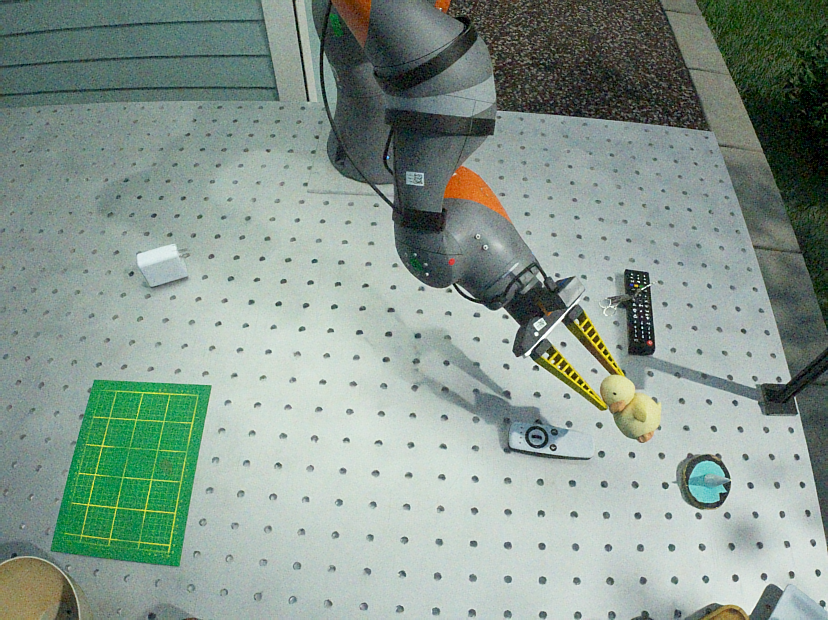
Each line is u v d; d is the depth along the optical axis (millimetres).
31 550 820
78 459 901
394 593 817
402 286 1098
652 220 1201
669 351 1036
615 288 1106
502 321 1062
